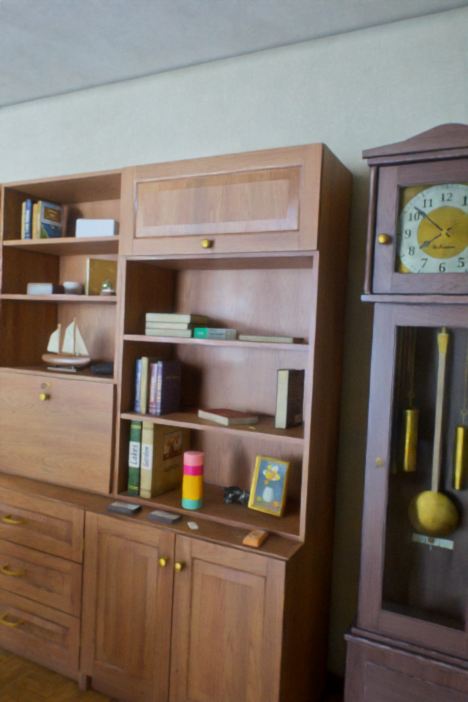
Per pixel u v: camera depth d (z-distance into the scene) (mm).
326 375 1861
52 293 2367
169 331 2090
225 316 2261
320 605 1957
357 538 2044
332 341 1902
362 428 2030
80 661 1984
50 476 2232
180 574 1777
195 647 1759
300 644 1772
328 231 1788
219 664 1714
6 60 2382
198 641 1750
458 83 1863
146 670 1851
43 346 2629
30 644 2104
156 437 2082
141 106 2485
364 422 2027
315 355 1739
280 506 1925
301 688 1809
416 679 1673
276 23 2001
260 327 2187
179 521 1888
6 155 2900
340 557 2075
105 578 1927
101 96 2593
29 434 2286
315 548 1861
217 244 1858
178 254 1943
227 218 1840
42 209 2385
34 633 2103
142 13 1976
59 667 2102
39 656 2151
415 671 1680
